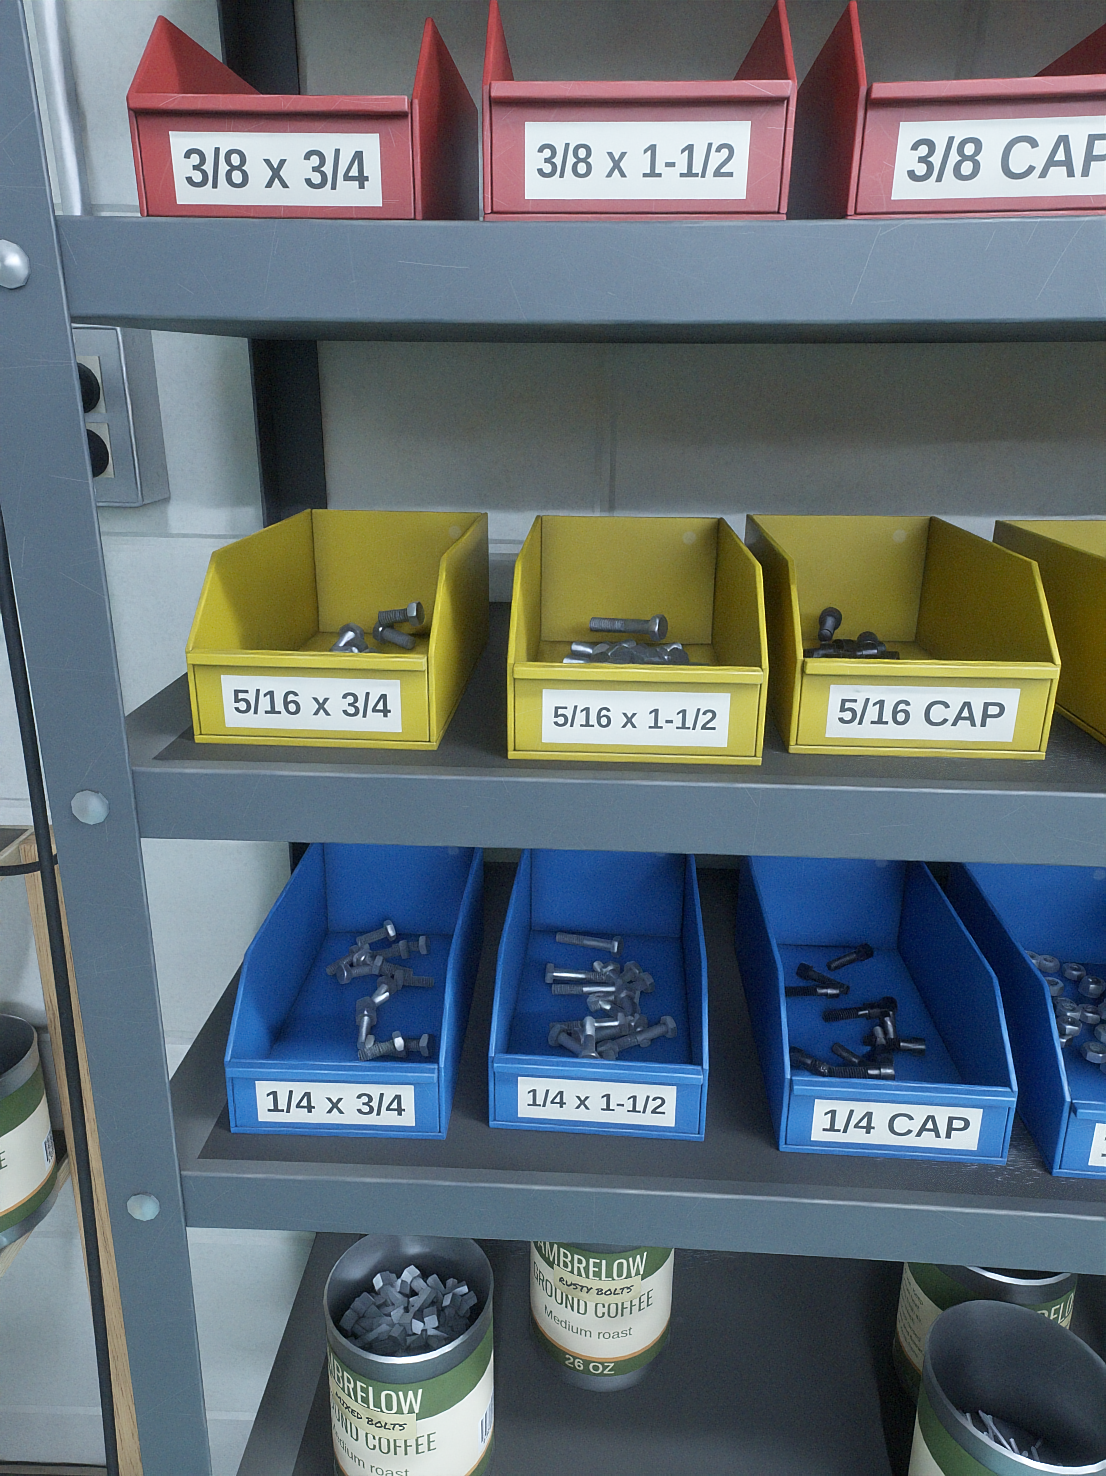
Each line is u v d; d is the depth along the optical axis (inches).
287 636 22.57
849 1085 19.39
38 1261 37.94
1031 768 17.17
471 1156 19.90
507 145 14.40
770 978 21.39
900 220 13.88
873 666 16.95
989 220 13.83
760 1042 22.50
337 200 15.44
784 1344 30.89
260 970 21.70
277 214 15.56
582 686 16.92
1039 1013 20.31
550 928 27.45
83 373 25.64
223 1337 38.67
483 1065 22.47
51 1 24.61
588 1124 20.42
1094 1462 24.88
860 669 16.97
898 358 26.84
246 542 19.94
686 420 27.58
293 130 15.20
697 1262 33.57
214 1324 38.50
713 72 25.07
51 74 25.00
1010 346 26.63
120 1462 38.59
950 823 16.52
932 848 16.68
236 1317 38.34
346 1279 27.13
